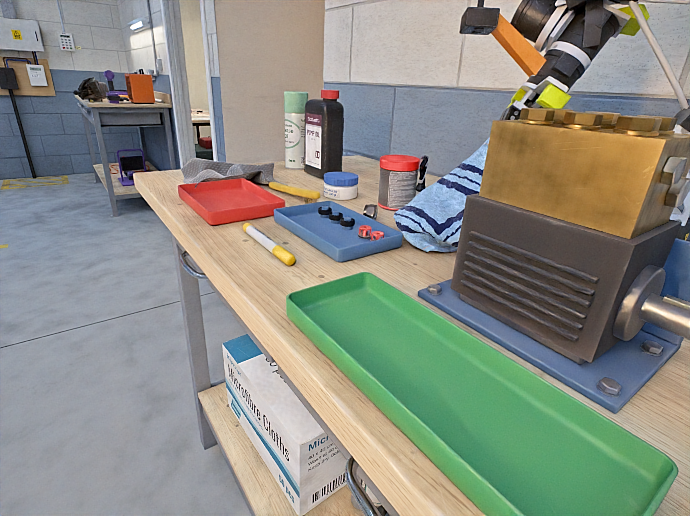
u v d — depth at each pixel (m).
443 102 1.001
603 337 0.313
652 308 0.310
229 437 1.022
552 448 0.260
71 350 1.679
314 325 0.343
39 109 4.153
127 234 2.914
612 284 0.293
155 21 3.107
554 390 0.283
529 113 0.340
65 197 3.691
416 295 0.449
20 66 3.939
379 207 0.765
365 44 1.194
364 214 0.678
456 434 0.267
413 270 0.510
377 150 1.246
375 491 0.386
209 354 1.695
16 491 1.110
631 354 0.351
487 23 0.500
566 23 0.513
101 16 4.187
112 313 1.950
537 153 0.329
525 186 0.344
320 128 0.914
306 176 0.988
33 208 3.360
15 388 1.466
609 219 0.295
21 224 3.004
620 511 0.223
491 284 0.377
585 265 0.306
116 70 4.429
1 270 2.311
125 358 1.647
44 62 4.034
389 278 0.485
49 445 1.250
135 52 3.964
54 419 1.344
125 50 4.380
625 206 0.285
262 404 0.876
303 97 0.991
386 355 0.342
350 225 0.624
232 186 0.825
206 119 3.766
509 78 0.847
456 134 0.988
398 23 1.071
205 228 0.617
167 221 0.699
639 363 0.339
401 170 0.709
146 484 1.146
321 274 0.487
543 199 0.333
